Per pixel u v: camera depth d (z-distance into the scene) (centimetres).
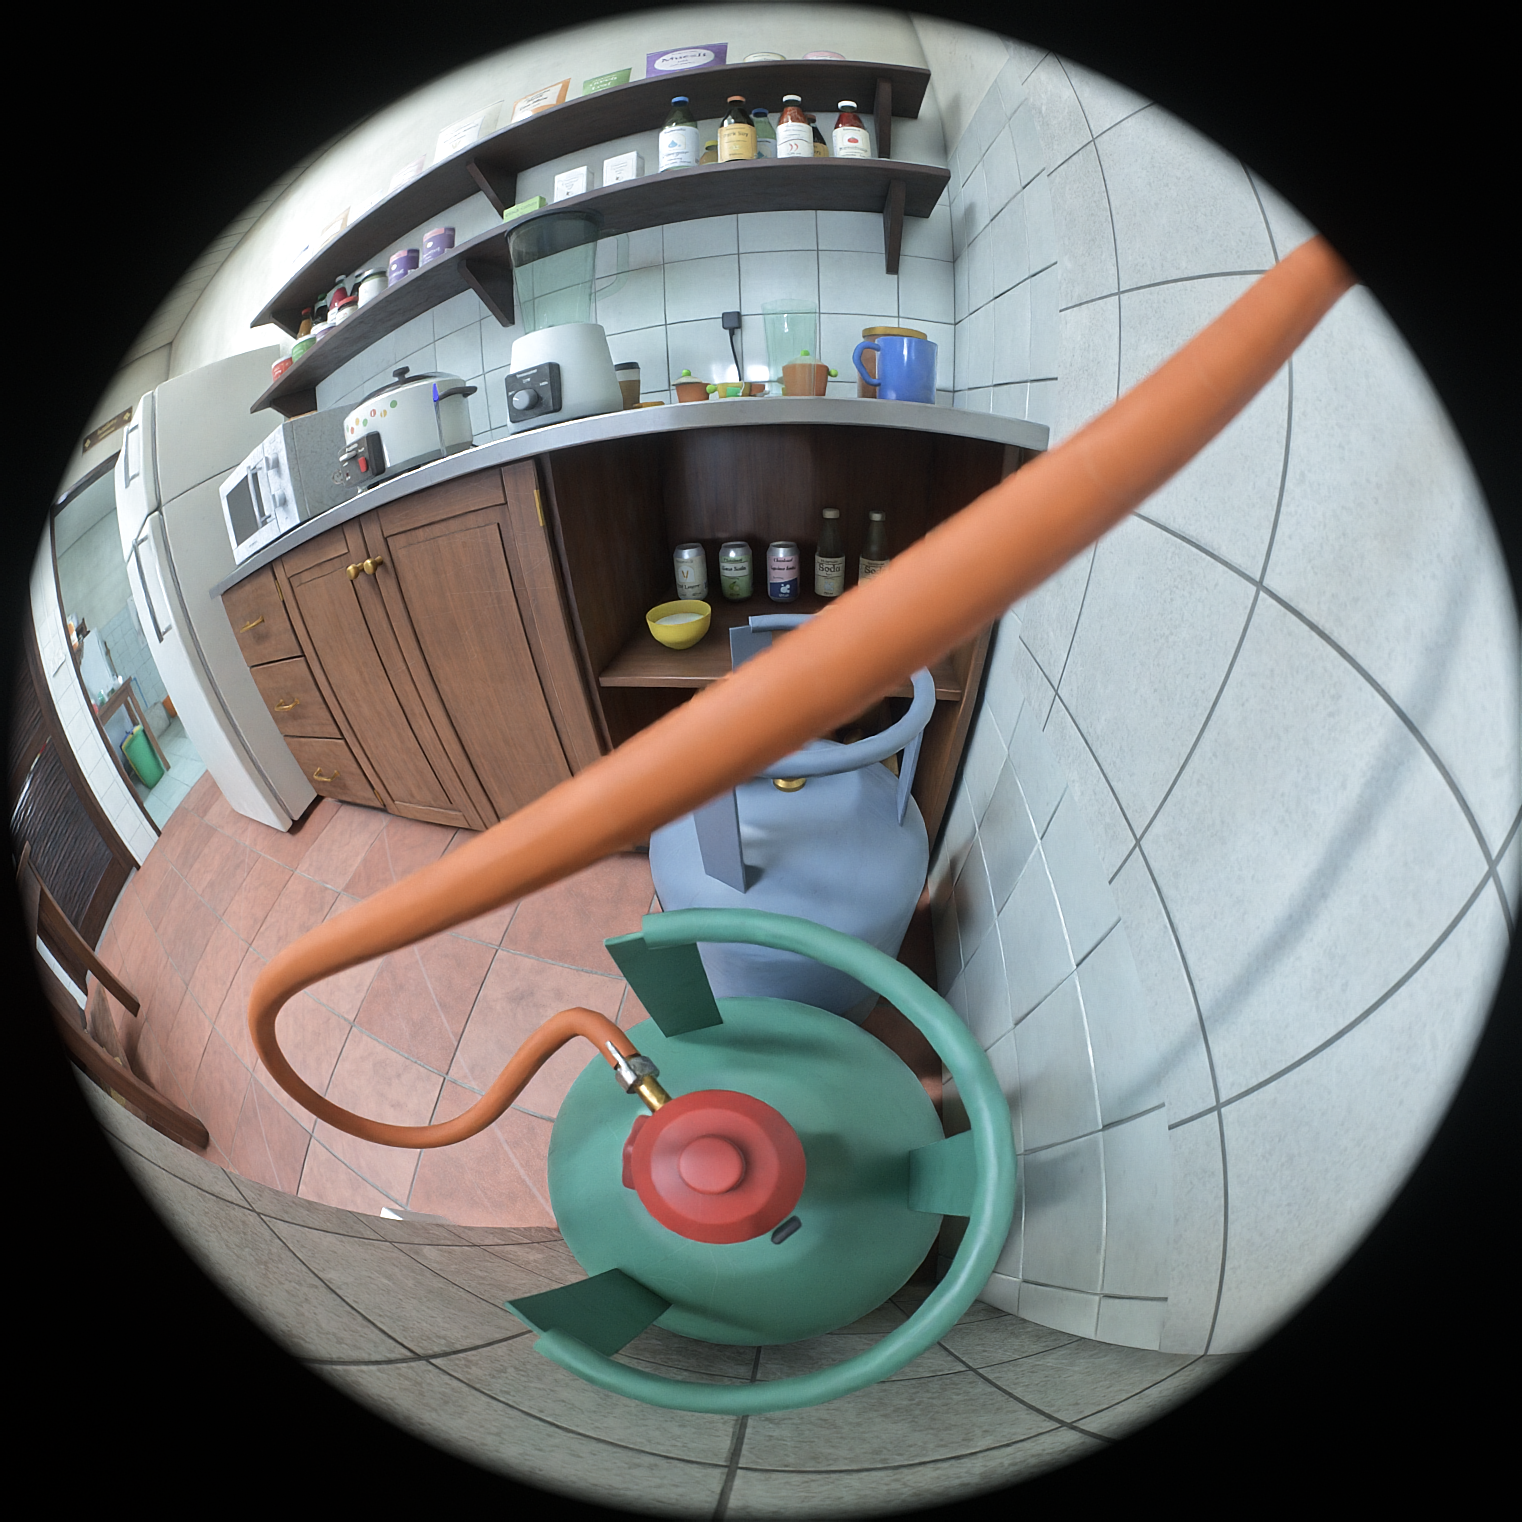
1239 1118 10.7
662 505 92.2
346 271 36.4
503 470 48.6
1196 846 21.1
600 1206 20.1
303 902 86.9
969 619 6.4
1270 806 15.0
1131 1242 12.9
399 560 57.8
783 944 21.4
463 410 58.2
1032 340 35.3
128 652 132.5
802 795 46.4
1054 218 18.3
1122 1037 24.9
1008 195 23.1
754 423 42.9
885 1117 25.7
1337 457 6.2
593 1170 22.1
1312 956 10.1
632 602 83.7
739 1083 26.3
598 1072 29.6
